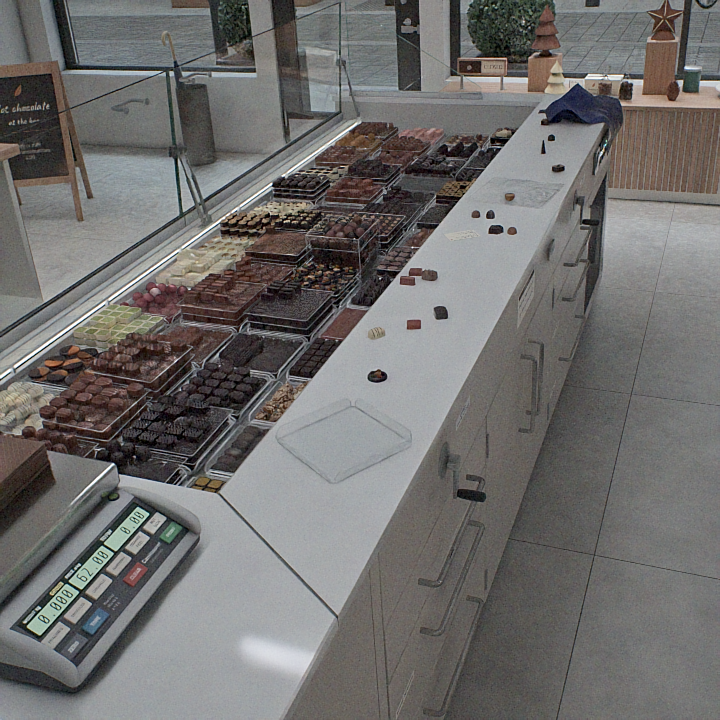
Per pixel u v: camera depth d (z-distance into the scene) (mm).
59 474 1268
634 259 4299
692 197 4911
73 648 1075
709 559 2475
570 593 2393
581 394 3263
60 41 6611
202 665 1103
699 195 4893
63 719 1044
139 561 1204
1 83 5022
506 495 2321
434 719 1848
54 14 6518
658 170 4901
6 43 6388
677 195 4934
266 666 1095
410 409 1589
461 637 2004
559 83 4978
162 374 1918
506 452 2244
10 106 5058
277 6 5786
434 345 1792
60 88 5053
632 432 3033
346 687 1280
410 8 5491
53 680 1055
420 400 1613
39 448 1265
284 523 1332
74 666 1048
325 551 1273
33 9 6411
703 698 2075
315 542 1291
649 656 2192
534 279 2310
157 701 1058
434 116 3671
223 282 2291
